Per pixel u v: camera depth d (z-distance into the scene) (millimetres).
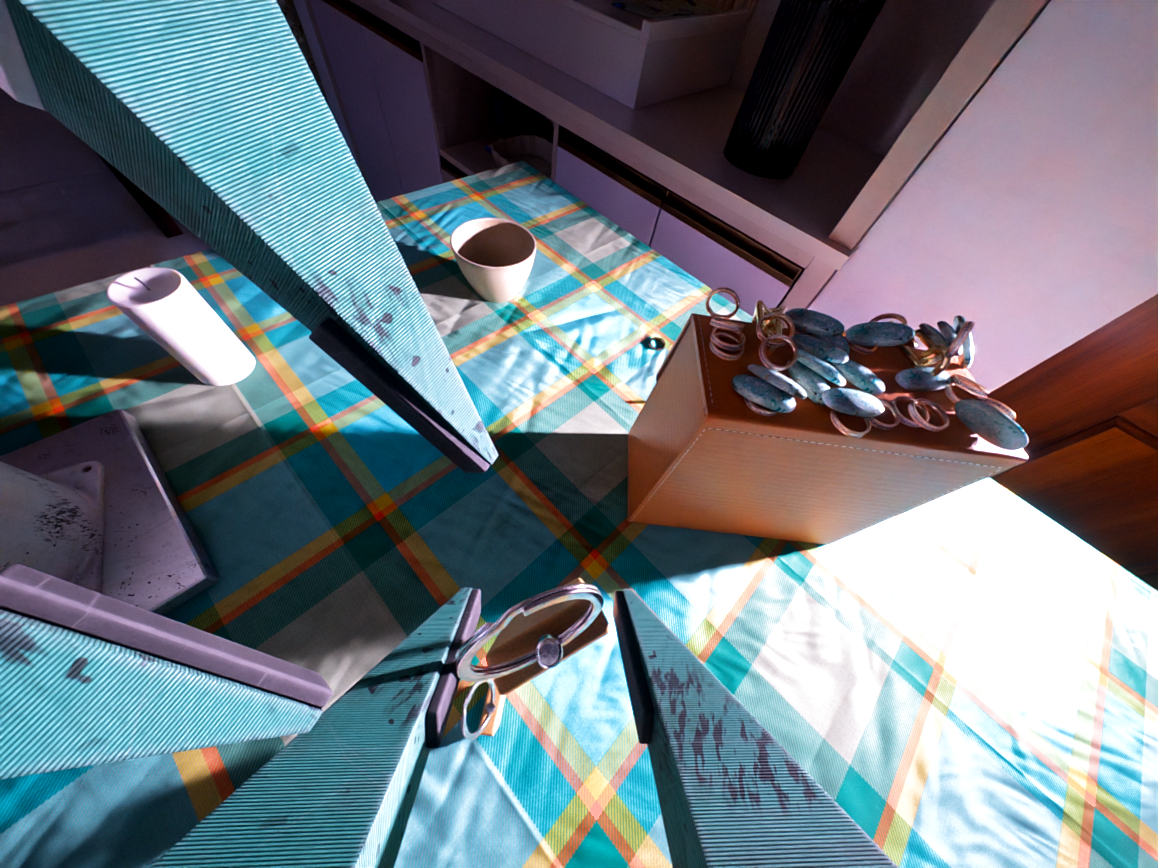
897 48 695
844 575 364
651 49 675
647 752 274
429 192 614
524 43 817
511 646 88
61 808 225
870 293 591
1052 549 411
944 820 276
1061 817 287
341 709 56
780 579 354
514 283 461
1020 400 646
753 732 55
